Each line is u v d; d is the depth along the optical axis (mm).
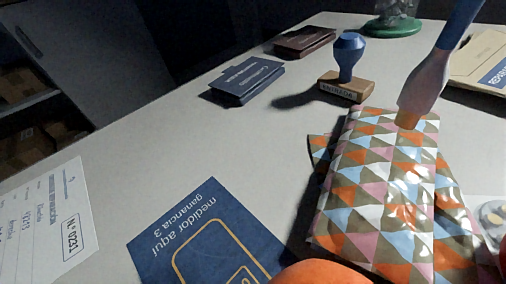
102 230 183
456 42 59
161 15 1696
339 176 157
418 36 352
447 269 116
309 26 418
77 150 271
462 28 56
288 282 89
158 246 165
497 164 170
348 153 171
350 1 1456
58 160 262
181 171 218
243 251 152
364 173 151
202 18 1928
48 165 258
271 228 162
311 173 191
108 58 1174
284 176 194
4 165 1111
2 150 1191
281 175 195
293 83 307
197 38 1971
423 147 162
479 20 1077
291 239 154
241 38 2302
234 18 2148
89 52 1109
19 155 1134
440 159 163
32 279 161
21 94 1061
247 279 140
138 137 271
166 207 189
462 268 113
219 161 219
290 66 346
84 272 160
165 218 181
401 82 268
